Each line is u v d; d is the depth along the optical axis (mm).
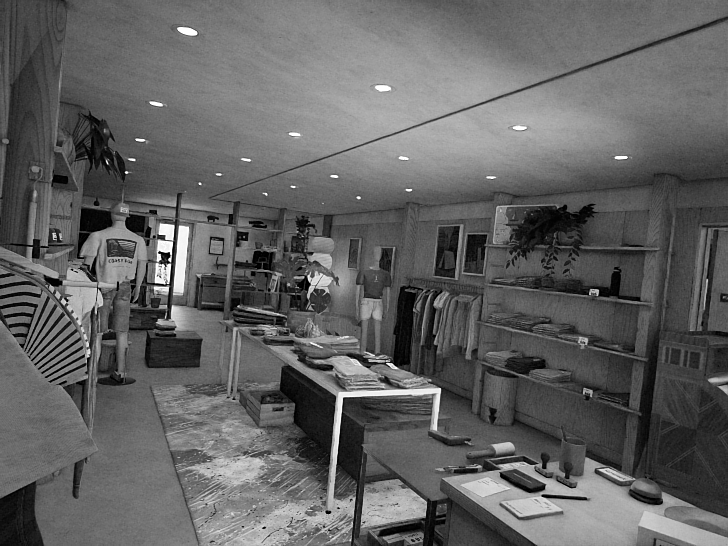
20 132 1935
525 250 4901
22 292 1233
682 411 3157
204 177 6581
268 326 5100
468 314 5678
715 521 1307
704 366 3080
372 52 2179
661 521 1162
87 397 1936
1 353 554
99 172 7122
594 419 4618
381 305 6958
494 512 1254
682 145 3093
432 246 7061
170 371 6061
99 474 3251
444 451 1869
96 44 2396
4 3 2055
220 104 3188
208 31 2130
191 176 6607
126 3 1951
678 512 1332
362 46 2129
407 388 3276
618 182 4359
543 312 5235
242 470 3511
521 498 1350
